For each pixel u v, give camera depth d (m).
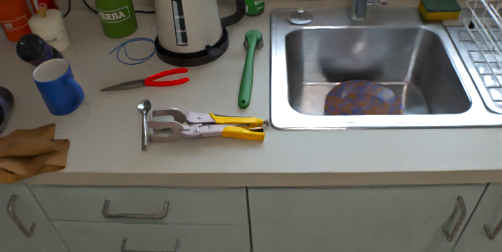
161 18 0.970
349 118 0.863
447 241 0.966
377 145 0.811
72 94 0.901
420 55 1.131
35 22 1.040
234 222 0.936
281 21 1.132
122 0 1.061
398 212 0.891
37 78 0.888
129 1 1.084
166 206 0.881
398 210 0.886
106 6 1.055
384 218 0.907
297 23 1.112
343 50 1.143
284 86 0.943
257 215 0.914
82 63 1.052
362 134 0.833
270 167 0.787
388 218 0.907
